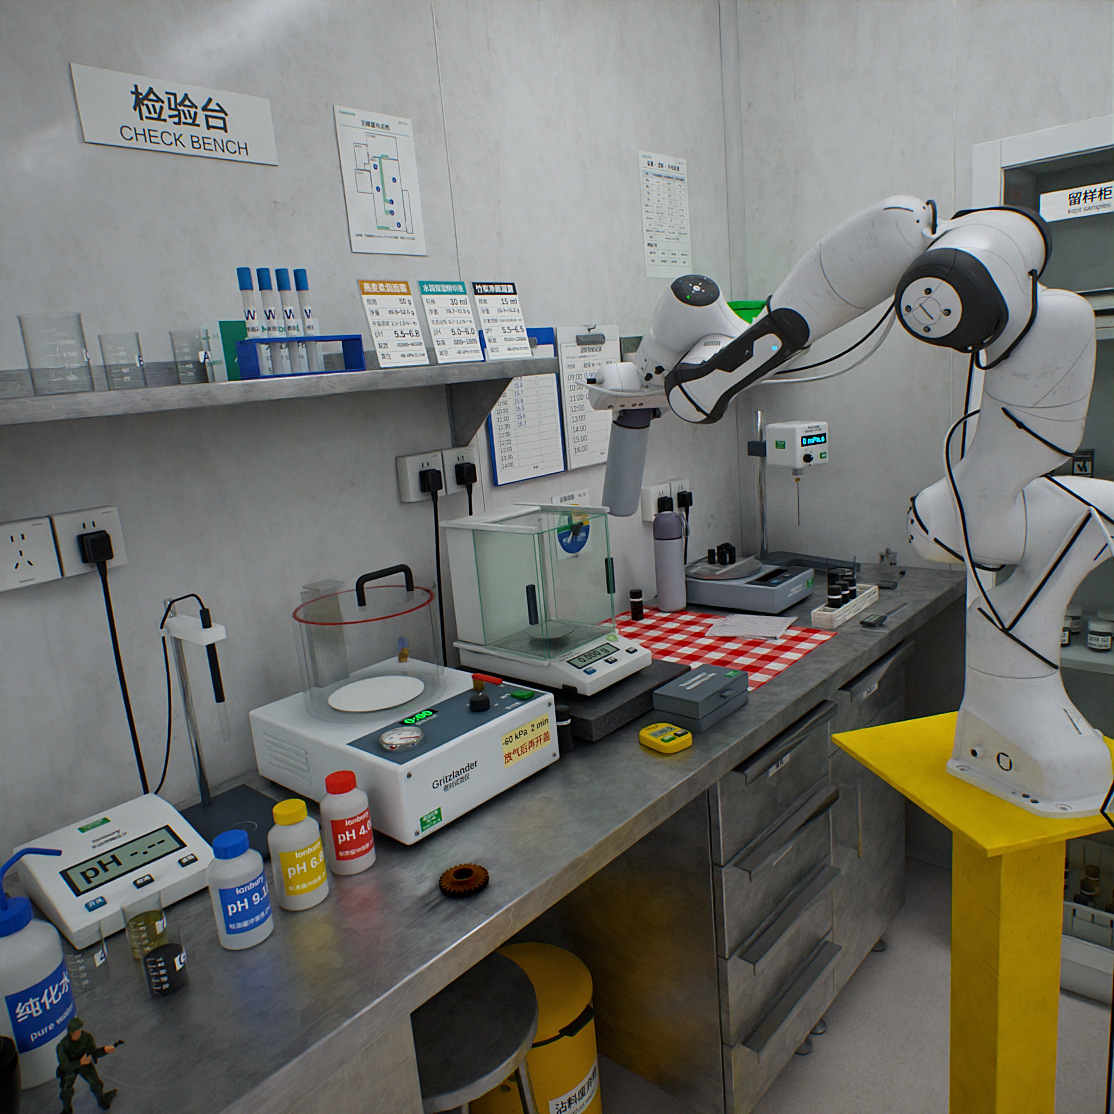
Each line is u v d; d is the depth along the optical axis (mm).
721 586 2054
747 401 2536
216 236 1344
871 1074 1751
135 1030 851
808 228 2311
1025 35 1901
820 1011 1746
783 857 1565
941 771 1169
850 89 2166
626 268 2103
